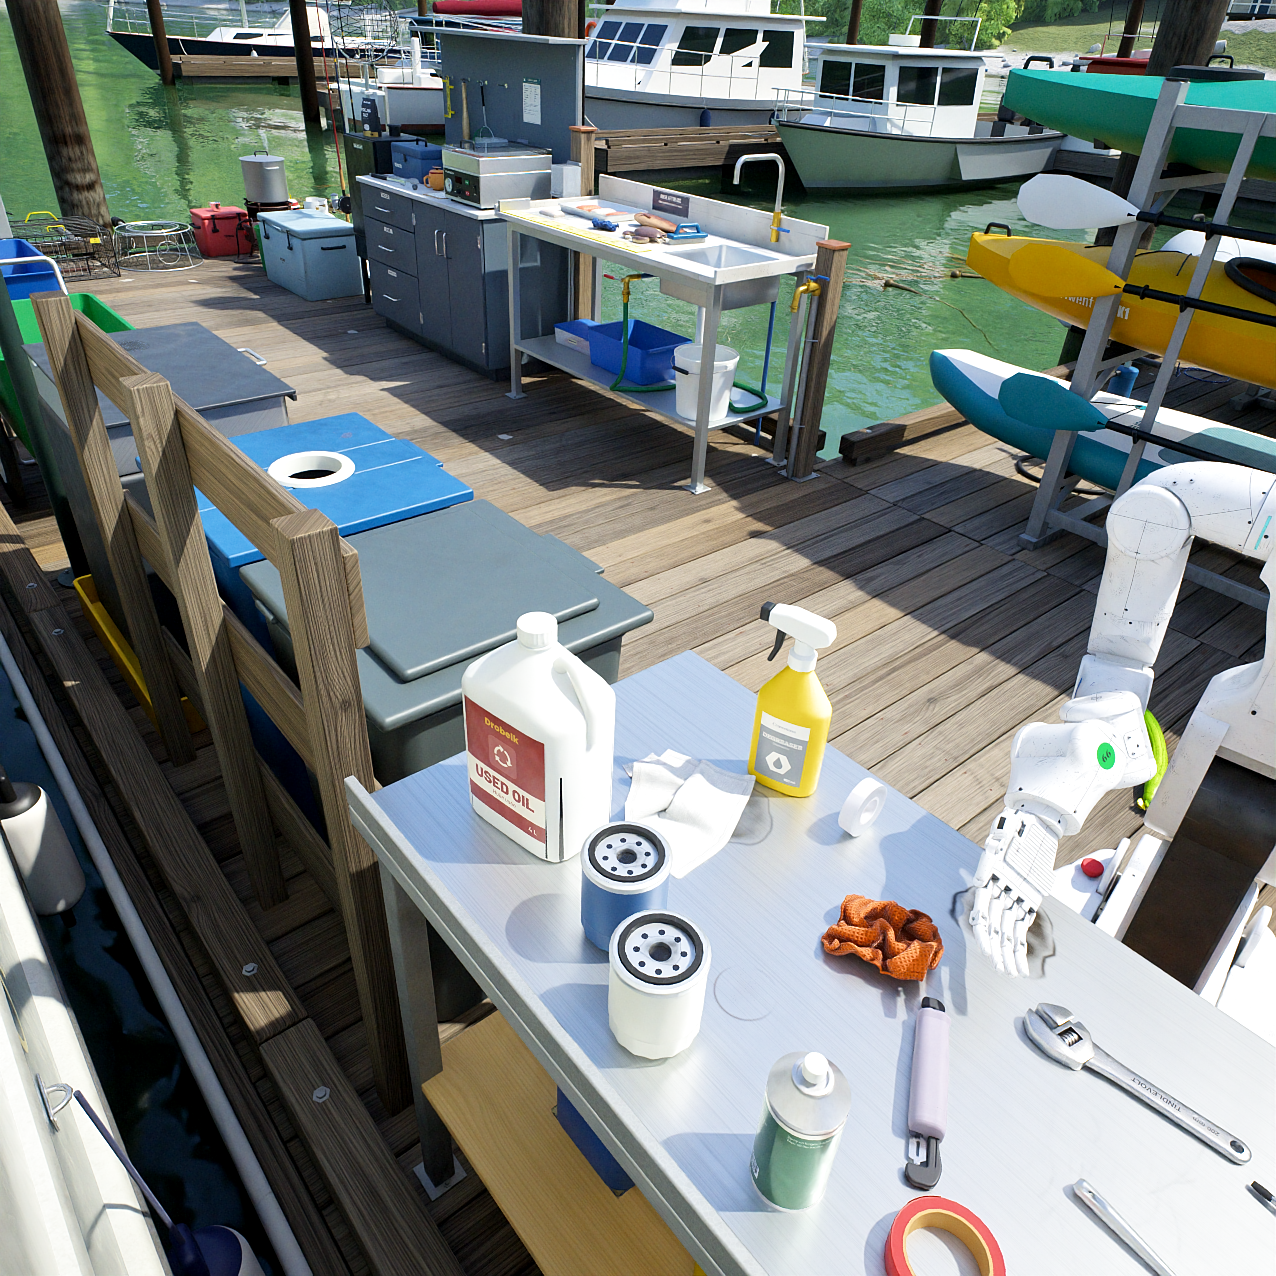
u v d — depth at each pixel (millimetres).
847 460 4407
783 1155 750
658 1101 865
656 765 1212
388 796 1180
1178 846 1356
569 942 1008
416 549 1732
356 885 1390
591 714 1004
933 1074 870
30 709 2731
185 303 6133
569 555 1789
